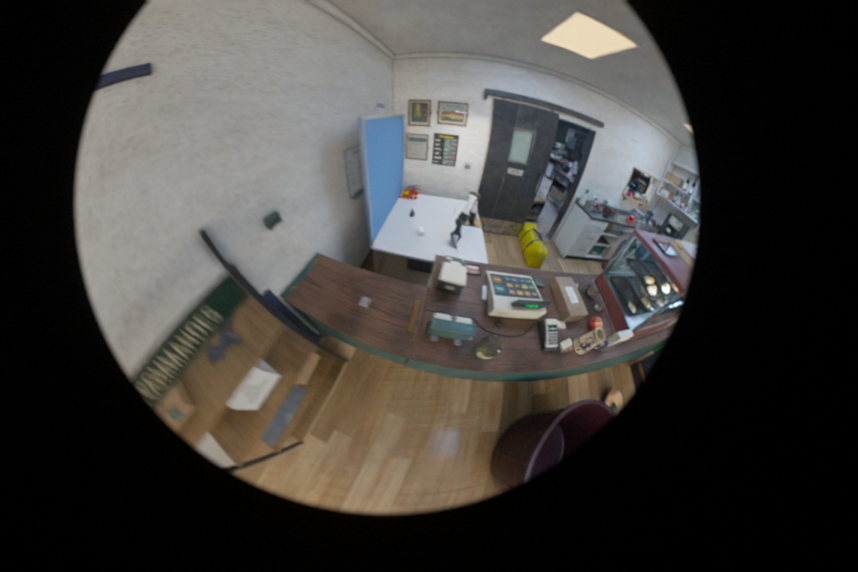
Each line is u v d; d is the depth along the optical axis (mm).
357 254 1837
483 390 724
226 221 501
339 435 476
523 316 593
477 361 484
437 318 620
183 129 276
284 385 424
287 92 657
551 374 424
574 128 3521
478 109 1757
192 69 224
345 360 1010
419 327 677
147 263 179
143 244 175
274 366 496
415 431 521
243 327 392
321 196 1112
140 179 164
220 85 348
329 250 1294
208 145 382
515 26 622
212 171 419
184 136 286
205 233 393
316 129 934
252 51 400
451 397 736
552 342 408
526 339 502
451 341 593
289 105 696
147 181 189
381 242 1479
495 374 529
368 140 1064
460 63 1532
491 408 564
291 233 885
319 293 843
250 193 604
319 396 724
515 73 1326
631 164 882
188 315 158
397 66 1808
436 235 1534
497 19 621
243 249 586
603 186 1317
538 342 463
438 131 2103
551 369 319
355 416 636
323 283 906
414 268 1737
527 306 569
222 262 459
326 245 1246
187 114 273
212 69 291
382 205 1573
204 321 191
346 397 775
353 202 1573
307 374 658
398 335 646
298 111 764
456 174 2315
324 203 1156
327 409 661
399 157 1914
